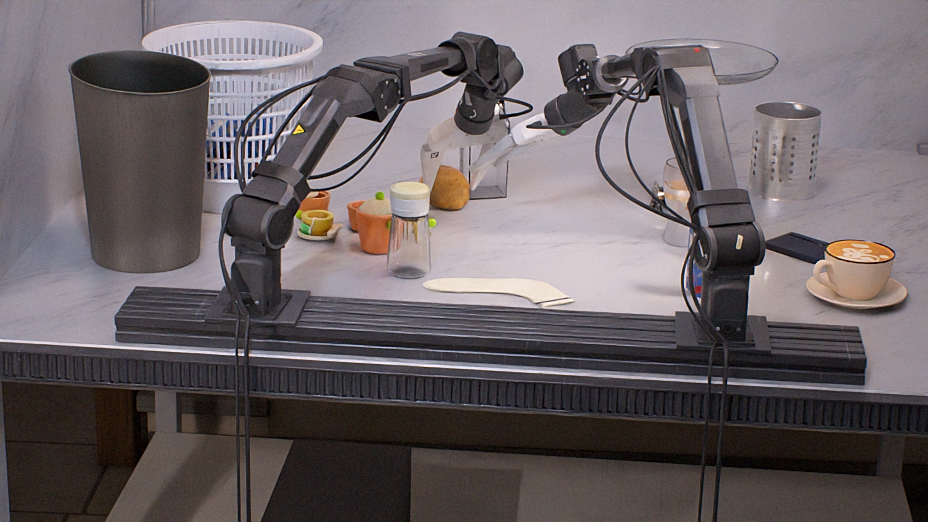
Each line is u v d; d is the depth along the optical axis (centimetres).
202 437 399.7
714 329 264.3
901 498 380.5
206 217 327.2
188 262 304.9
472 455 394.5
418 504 373.8
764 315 290.6
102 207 298.6
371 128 379.1
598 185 348.2
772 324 276.3
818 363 266.2
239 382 271.1
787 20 365.9
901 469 388.6
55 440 451.2
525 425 431.3
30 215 311.6
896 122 370.4
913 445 427.8
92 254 305.9
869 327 287.0
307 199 323.3
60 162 326.7
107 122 291.2
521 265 308.6
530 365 270.5
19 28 300.8
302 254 311.2
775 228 328.1
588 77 302.4
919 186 351.7
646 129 375.7
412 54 295.9
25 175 307.9
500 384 267.7
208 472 384.7
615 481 384.8
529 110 316.4
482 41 305.9
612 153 366.8
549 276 304.2
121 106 288.8
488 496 377.6
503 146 316.2
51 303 289.0
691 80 271.7
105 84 309.9
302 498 326.1
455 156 362.9
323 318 274.8
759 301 296.0
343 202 336.2
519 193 342.9
